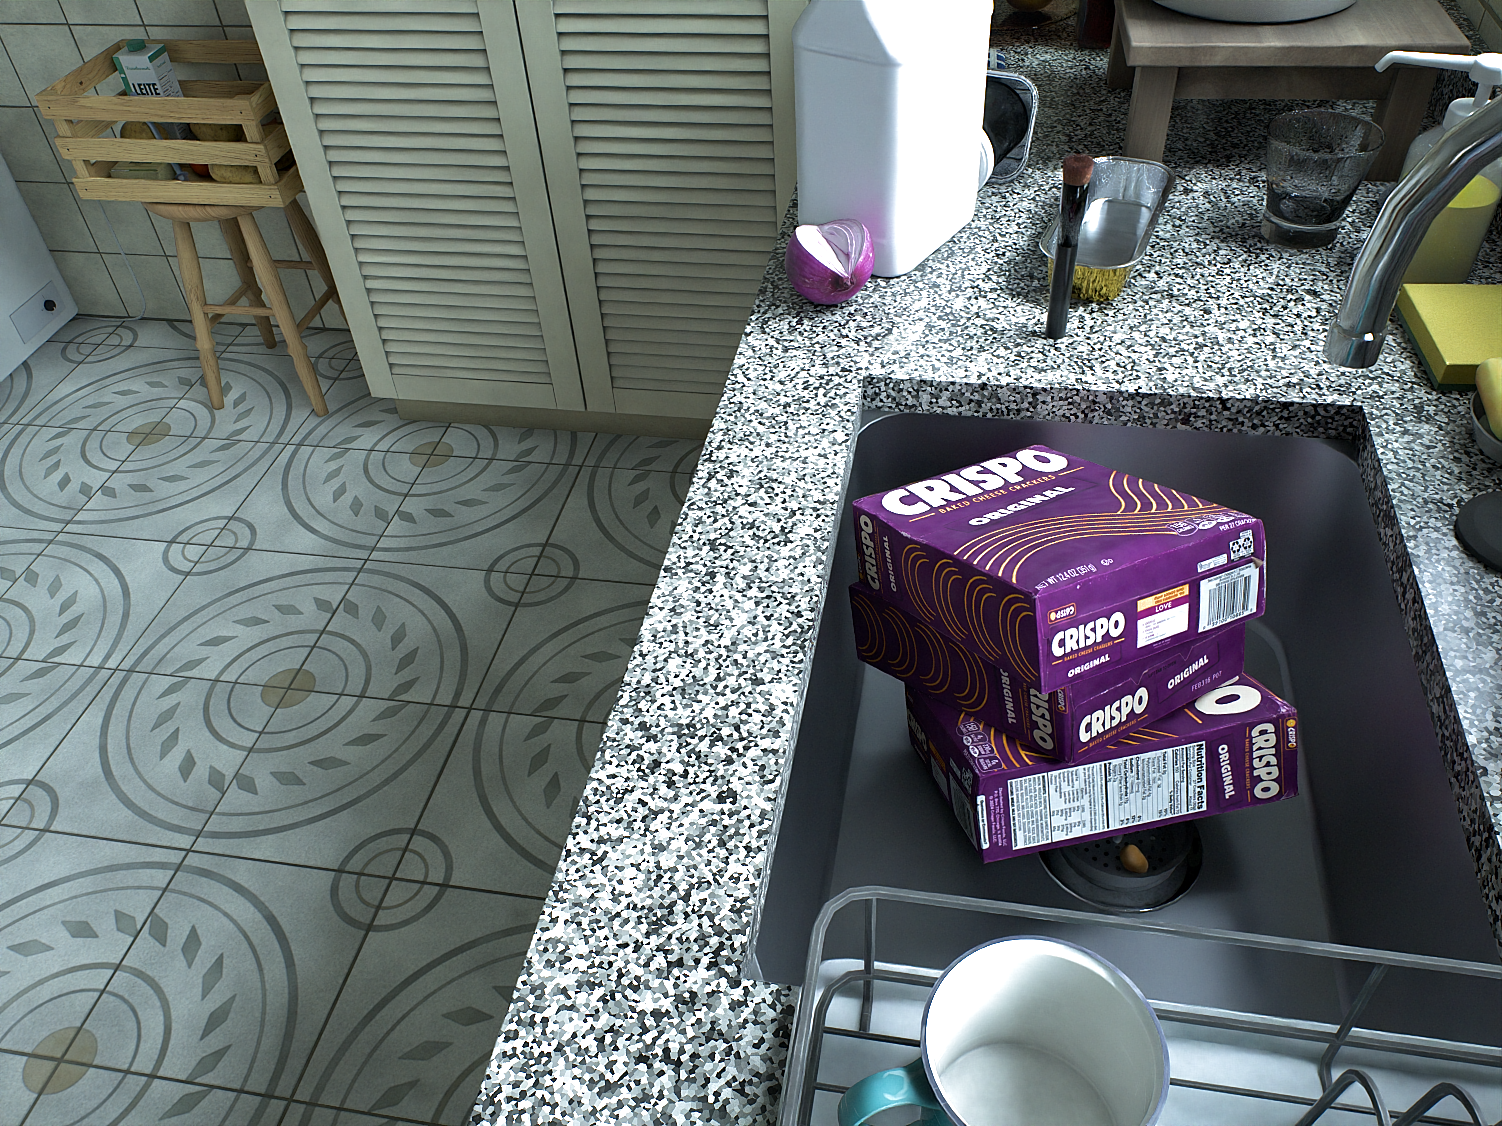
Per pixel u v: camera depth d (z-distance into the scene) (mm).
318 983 1523
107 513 2248
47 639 2008
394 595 2043
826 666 796
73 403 2527
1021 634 661
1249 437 873
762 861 591
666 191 1910
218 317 2415
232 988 1524
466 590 2043
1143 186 1061
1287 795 763
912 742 881
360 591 2055
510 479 2261
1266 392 854
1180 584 674
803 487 803
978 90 973
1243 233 1022
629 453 2302
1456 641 673
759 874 586
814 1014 505
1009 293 970
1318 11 1021
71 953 1572
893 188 939
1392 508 761
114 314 2773
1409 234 497
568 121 1851
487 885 1616
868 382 898
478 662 1918
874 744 895
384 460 2325
